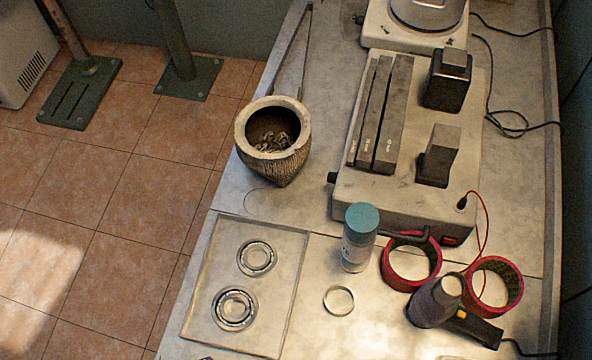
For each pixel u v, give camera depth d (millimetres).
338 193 877
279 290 903
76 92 2250
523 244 927
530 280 889
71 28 2051
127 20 2290
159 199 1987
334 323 871
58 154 2126
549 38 1140
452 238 891
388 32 1137
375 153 915
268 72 1174
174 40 2029
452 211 849
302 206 991
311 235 959
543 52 1159
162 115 2205
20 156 2133
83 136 2170
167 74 2312
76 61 2239
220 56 2372
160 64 2368
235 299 889
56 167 2091
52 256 1875
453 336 846
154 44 2416
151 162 2079
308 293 901
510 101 1104
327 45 1211
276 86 1150
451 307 706
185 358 847
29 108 2279
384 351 841
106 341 1698
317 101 1123
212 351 853
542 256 912
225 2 2038
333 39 1221
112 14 2273
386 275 881
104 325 1729
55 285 1812
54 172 2078
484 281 892
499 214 962
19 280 1825
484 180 1002
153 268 1838
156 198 1990
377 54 1041
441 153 786
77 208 1982
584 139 1051
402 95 911
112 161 2092
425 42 1119
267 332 864
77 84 2277
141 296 1783
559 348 942
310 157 1048
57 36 2535
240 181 1026
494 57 1176
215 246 952
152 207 1970
